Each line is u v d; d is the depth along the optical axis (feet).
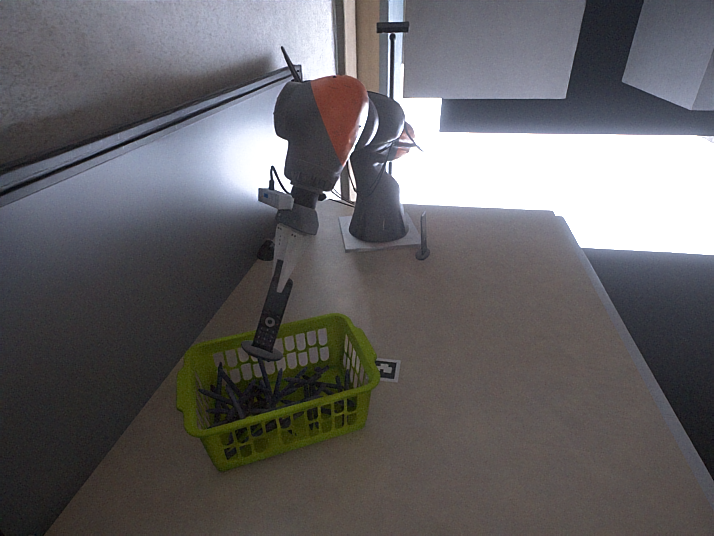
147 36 3.278
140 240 3.111
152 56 3.347
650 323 7.689
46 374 2.428
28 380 2.323
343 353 3.470
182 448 2.968
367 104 2.522
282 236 2.693
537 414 3.144
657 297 8.360
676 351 7.062
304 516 2.549
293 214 2.570
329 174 2.515
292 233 2.590
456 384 3.409
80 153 2.382
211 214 4.068
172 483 2.750
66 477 2.624
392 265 5.027
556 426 3.052
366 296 4.491
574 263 4.969
